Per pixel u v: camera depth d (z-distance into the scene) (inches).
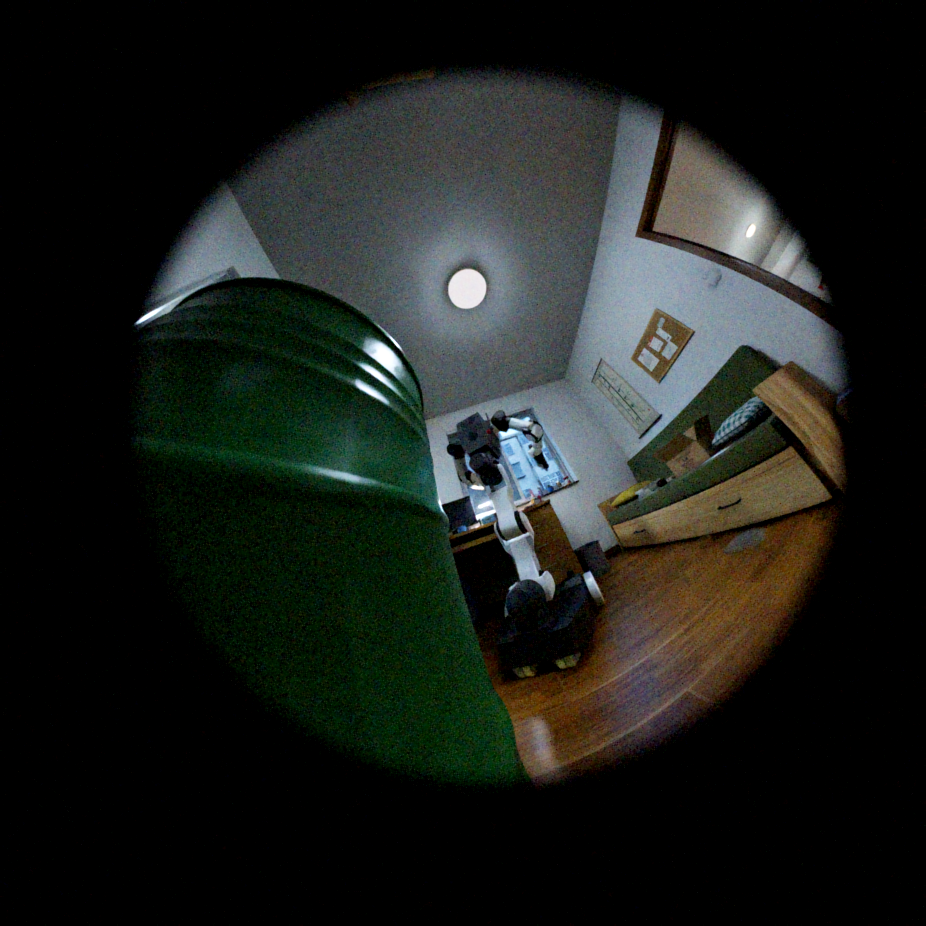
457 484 93.07
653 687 10.25
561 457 100.34
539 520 56.46
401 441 8.94
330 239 40.74
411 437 10.22
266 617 2.07
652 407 71.53
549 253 65.01
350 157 27.27
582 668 17.95
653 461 70.17
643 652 15.55
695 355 48.61
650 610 23.16
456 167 36.95
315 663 2.14
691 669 9.68
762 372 28.19
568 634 20.59
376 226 43.14
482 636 41.55
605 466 92.12
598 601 32.85
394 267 54.19
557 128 31.44
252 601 2.06
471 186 42.03
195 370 3.14
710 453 35.02
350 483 5.07
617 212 50.33
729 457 26.68
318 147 22.54
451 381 101.63
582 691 13.98
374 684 2.56
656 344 60.49
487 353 95.32
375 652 3.07
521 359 105.51
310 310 7.79
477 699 4.19
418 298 65.06
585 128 31.41
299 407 5.10
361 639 3.05
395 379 11.20
